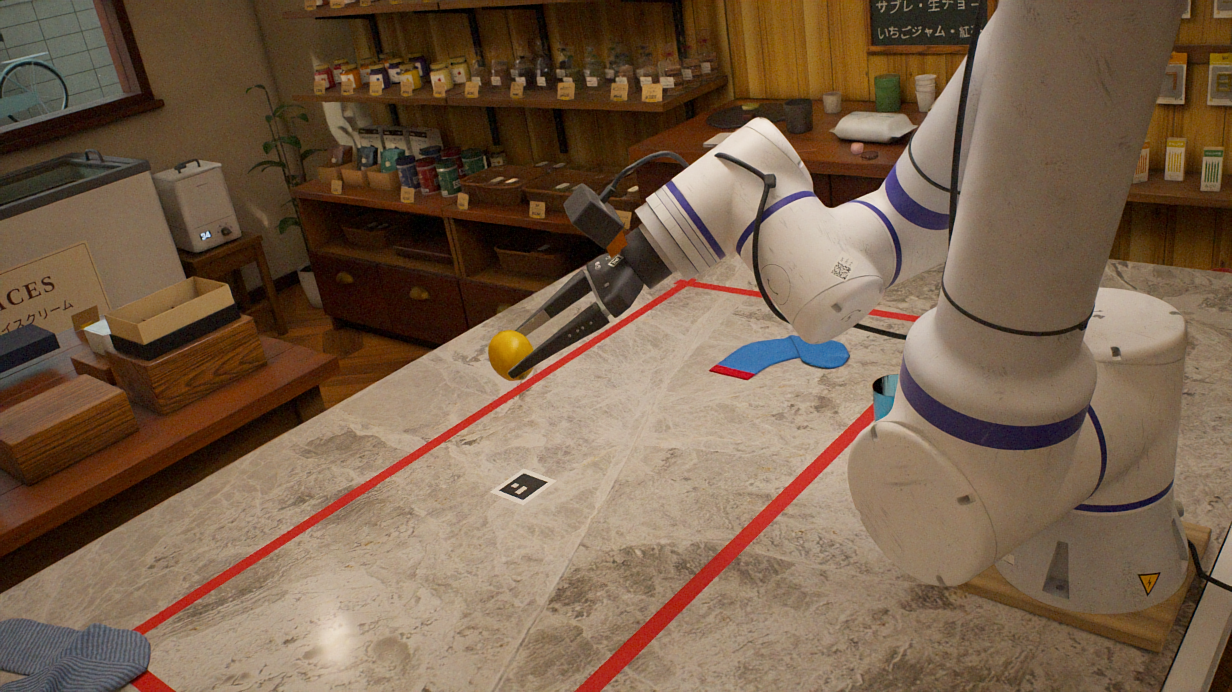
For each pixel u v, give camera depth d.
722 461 1.423
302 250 4.734
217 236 3.923
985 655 1.024
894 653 1.046
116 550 1.440
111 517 1.714
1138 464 0.977
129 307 1.893
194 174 3.813
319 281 4.013
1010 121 0.707
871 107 2.669
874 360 1.623
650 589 1.196
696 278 2.040
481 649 1.144
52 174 3.744
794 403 1.538
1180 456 1.274
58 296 3.311
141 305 1.911
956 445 0.841
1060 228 0.727
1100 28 0.643
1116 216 0.738
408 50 3.807
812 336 1.019
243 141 4.419
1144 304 1.007
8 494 1.645
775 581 1.176
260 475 1.576
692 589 1.185
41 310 3.276
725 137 2.576
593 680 1.075
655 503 1.354
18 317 3.225
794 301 1.013
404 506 1.437
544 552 1.292
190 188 3.811
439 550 1.329
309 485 1.527
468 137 3.796
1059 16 0.650
